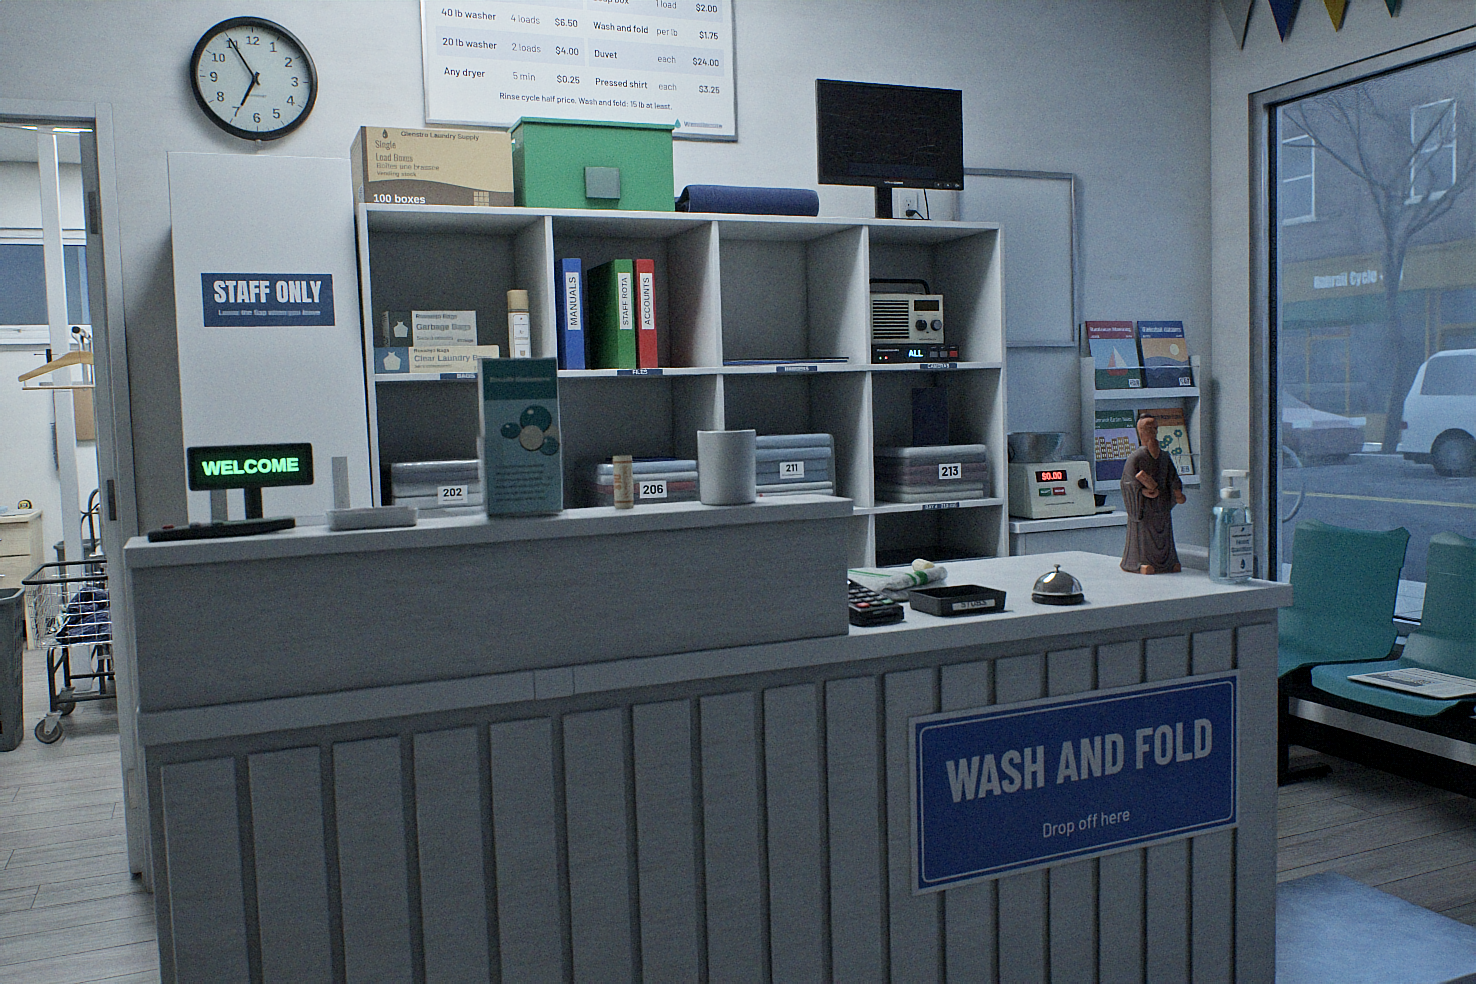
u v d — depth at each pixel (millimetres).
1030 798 1973
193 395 2914
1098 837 2031
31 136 6520
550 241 3228
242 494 2945
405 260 3454
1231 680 2123
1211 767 2117
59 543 7190
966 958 1949
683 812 1748
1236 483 4538
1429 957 2518
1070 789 2003
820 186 3952
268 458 1669
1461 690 3248
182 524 3287
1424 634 3616
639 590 1695
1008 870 1965
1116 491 4467
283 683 1523
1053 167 4292
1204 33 4516
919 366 3671
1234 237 4478
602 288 3439
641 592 1697
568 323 3282
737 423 3870
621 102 3674
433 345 3236
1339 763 4106
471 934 1640
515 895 1660
